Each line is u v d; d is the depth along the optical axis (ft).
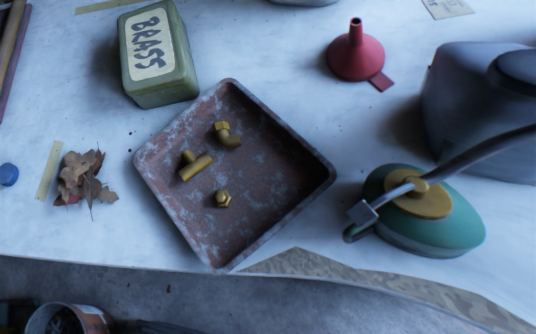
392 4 1.948
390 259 1.454
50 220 2.240
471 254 1.407
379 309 2.425
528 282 1.367
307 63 2.016
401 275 1.427
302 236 1.618
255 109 1.982
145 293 3.087
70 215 2.198
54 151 2.482
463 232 1.233
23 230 2.288
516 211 1.429
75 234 2.124
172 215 1.850
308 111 1.888
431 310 2.371
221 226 1.797
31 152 2.567
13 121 2.793
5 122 2.826
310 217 1.642
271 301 2.655
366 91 1.799
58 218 2.223
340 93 1.856
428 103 1.471
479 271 1.389
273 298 2.659
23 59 3.103
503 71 1.043
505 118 1.110
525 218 1.419
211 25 2.427
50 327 2.977
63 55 2.909
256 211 1.759
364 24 1.970
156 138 2.100
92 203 2.174
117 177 2.185
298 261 1.575
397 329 2.377
